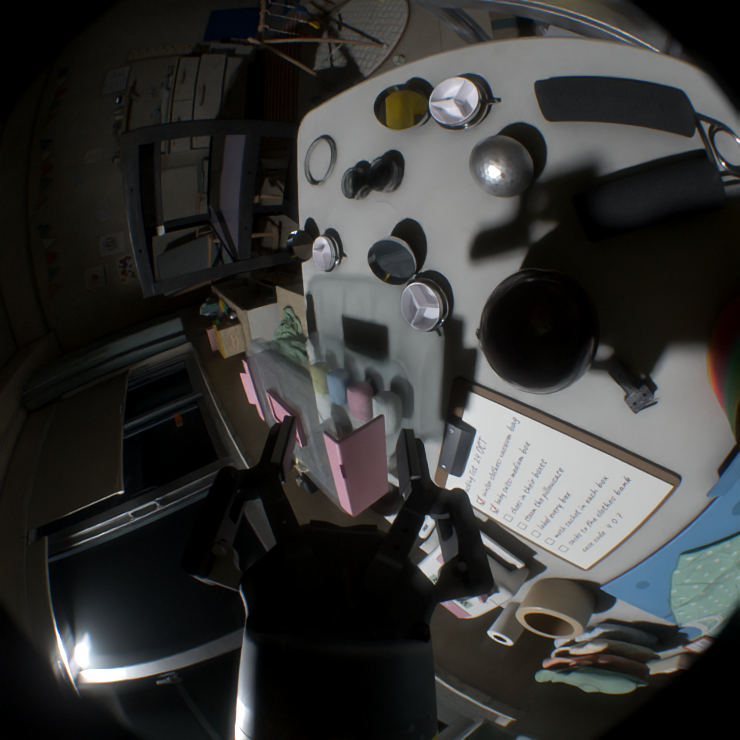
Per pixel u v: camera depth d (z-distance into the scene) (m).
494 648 0.298
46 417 0.762
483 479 0.247
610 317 0.122
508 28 0.305
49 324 1.270
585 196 0.092
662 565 0.083
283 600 0.070
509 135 0.123
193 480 0.772
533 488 0.200
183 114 1.195
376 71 0.769
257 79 1.447
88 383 1.127
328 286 0.350
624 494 0.128
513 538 0.239
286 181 1.300
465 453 0.249
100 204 1.309
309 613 0.068
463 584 0.087
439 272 0.216
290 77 1.155
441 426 0.277
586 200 0.092
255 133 0.558
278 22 0.905
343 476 0.188
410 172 0.195
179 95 1.052
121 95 0.798
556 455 0.176
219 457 0.929
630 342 0.115
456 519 0.111
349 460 0.202
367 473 0.224
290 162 1.214
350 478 0.210
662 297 0.089
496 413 0.213
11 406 0.532
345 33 0.692
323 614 0.068
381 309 0.288
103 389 1.110
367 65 0.757
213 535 0.084
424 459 0.147
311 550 0.091
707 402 0.070
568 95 0.064
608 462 0.139
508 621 0.228
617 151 0.075
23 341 0.989
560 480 0.176
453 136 0.152
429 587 0.082
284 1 0.705
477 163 0.119
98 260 1.528
